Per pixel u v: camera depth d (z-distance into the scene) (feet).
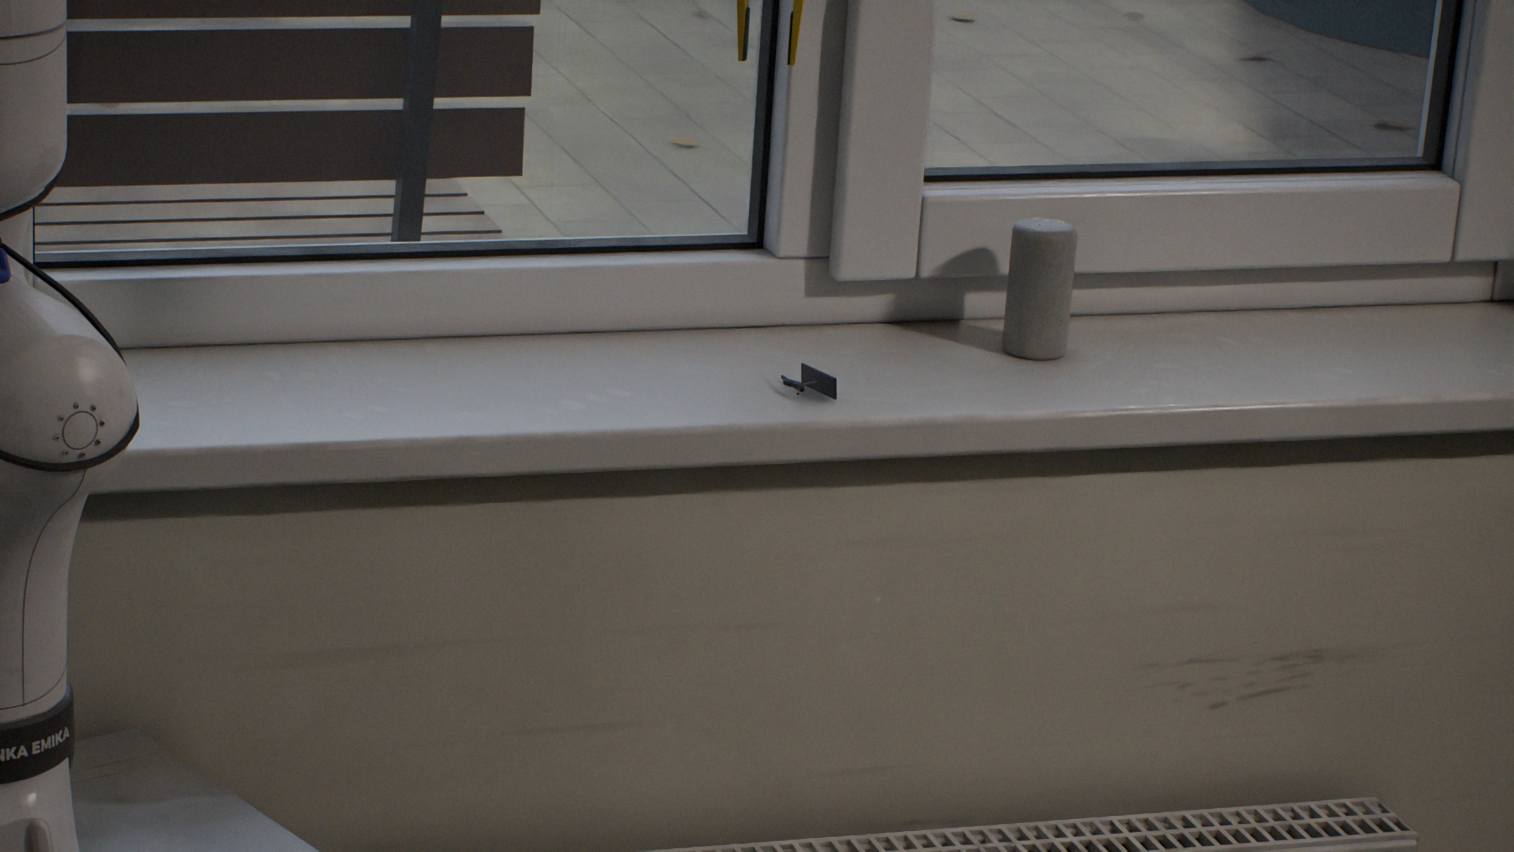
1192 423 8.872
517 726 8.748
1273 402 8.926
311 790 8.658
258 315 8.864
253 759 8.590
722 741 8.913
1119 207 9.312
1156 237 9.370
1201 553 9.099
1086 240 9.319
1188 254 9.411
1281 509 9.119
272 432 8.324
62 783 7.406
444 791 8.754
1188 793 9.330
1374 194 9.499
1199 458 9.005
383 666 8.600
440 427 8.418
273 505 8.387
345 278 8.892
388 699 8.632
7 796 7.283
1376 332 9.489
